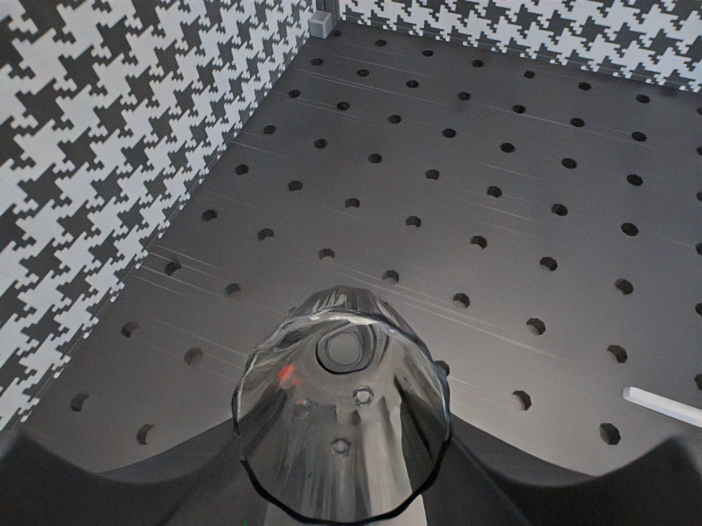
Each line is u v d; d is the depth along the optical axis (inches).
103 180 10.16
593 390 10.15
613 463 9.36
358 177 13.74
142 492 2.06
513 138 14.38
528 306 11.29
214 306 11.60
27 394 10.08
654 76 15.30
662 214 12.62
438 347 10.81
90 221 10.19
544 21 15.22
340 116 15.20
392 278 12.38
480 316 11.20
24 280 9.06
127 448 9.86
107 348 11.10
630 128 14.42
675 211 12.66
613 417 9.84
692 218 12.51
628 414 9.86
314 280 11.90
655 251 12.00
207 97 12.79
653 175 13.37
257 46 14.39
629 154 13.84
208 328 11.29
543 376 10.36
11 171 8.08
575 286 11.54
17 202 8.38
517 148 14.14
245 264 12.24
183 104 11.91
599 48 15.25
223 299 11.70
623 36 14.65
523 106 15.16
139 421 10.15
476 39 16.68
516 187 13.32
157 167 11.74
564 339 10.81
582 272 11.75
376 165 13.97
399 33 17.57
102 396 10.48
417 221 13.03
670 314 11.05
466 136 14.50
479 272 11.85
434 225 12.70
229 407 10.24
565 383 10.26
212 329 11.27
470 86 15.77
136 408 10.31
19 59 7.59
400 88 15.85
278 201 13.36
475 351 10.73
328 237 12.61
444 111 15.15
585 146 14.08
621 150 13.94
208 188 13.72
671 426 9.70
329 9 17.20
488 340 10.86
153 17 10.01
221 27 12.37
